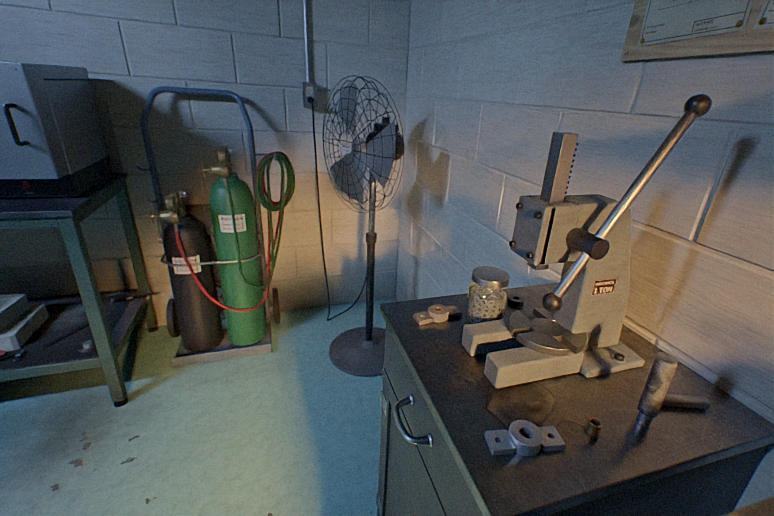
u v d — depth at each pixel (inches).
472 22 53.66
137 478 51.81
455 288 64.97
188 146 71.54
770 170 23.35
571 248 24.32
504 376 24.88
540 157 42.28
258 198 66.64
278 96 72.99
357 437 59.20
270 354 75.91
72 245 51.92
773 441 23.66
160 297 80.38
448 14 60.17
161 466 53.46
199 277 68.10
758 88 23.65
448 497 23.77
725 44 24.62
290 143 76.79
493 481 19.29
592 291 26.42
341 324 86.66
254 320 74.55
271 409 63.33
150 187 72.18
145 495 49.82
